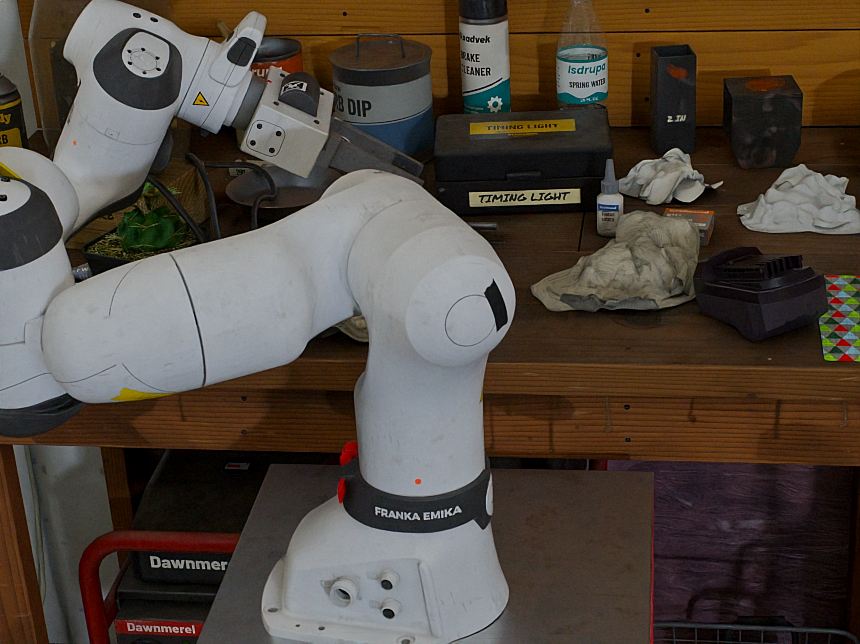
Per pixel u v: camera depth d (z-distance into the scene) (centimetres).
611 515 165.3
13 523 194.6
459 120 217.0
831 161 220.8
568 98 224.1
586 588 154.5
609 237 202.1
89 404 186.0
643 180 213.2
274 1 235.4
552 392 175.0
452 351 130.6
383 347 135.1
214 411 184.2
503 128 213.3
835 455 176.2
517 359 174.7
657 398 176.1
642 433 178.2
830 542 262.5
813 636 268.8
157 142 170.5
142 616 210.4
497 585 151.6
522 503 168.1
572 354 175.1
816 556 263.6
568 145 206.6
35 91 246.2
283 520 167.6
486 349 132.4
